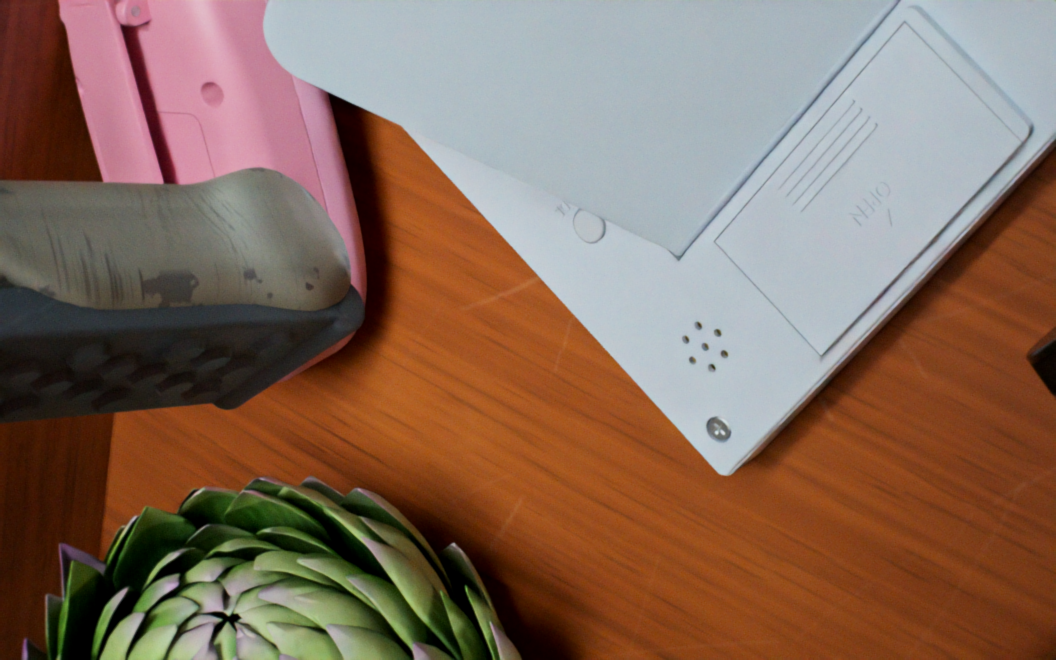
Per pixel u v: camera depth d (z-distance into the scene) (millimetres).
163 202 133
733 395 356
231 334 134
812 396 356
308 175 383
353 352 426
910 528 361
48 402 133
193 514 394
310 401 438
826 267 335
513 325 400
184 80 374
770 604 384
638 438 390
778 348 348
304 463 444
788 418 356
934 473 355
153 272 128
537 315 395
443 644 406
